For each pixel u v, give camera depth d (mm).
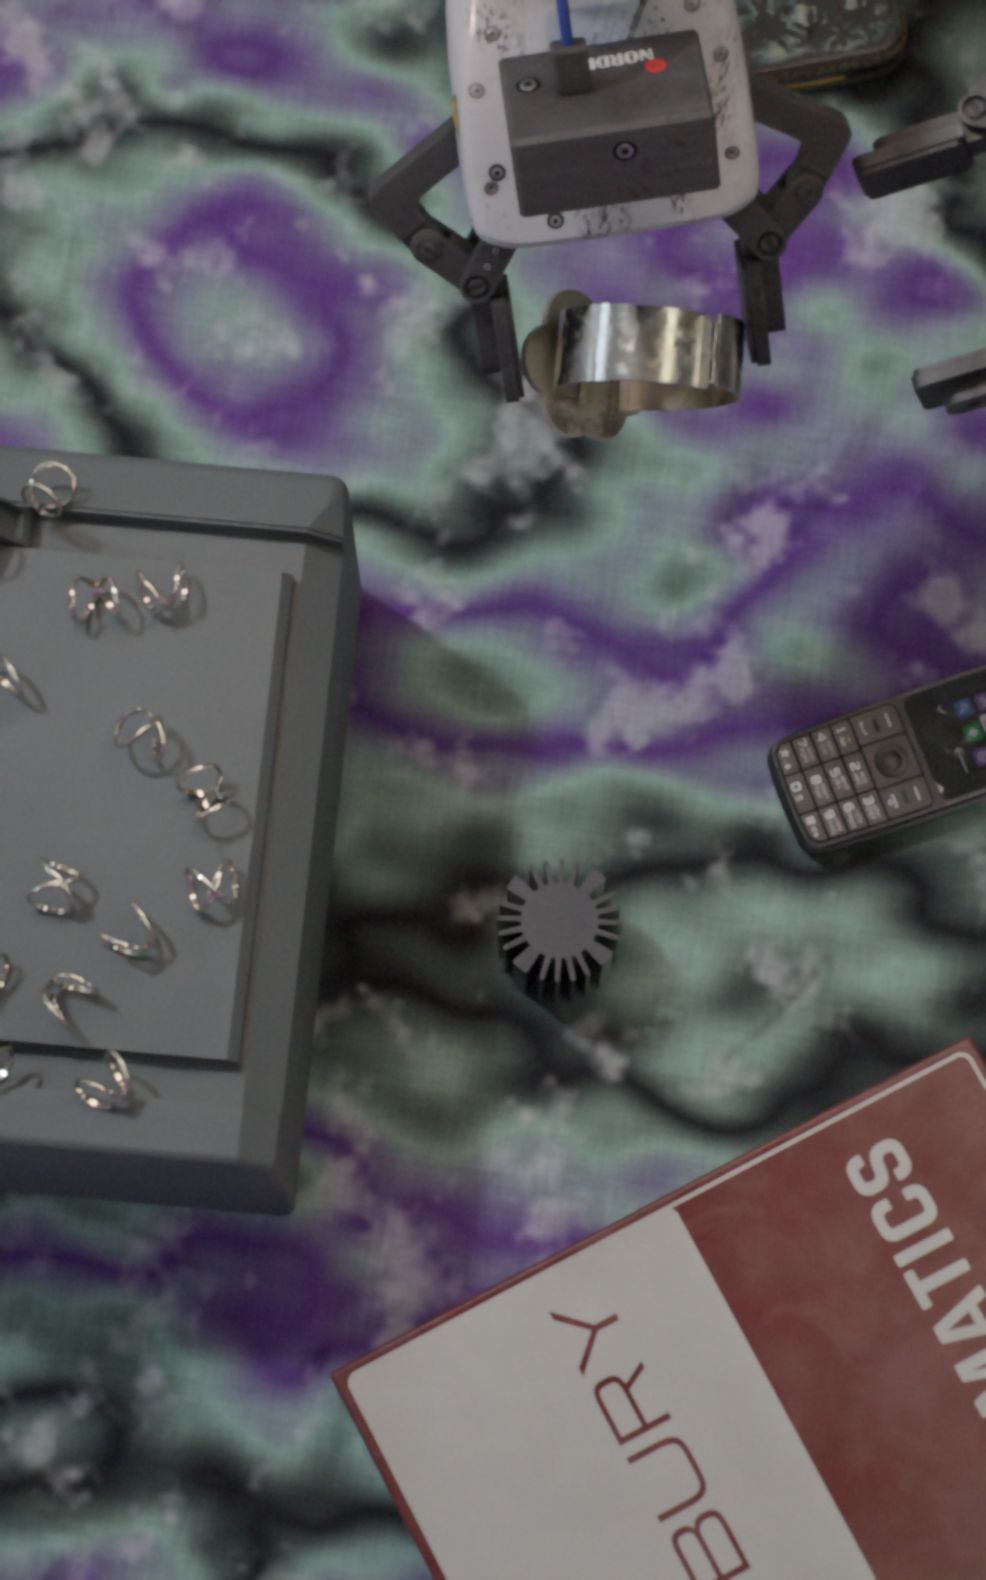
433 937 1498
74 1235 1469
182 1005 1336
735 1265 1425
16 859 1349
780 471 1545
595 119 1167
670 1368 1416
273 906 1356
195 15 1593
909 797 1495
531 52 1223
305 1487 1446
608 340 1273
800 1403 1413
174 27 1591
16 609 1371
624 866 1505
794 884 1503
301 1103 1444
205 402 1552
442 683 1523
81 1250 1468
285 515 1382
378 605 1531
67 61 1587
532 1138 1479
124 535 1387
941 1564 1399
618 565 1535
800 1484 1406
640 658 1526
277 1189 1385
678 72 1178
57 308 1561
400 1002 1492
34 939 1342
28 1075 1339
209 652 1367
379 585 1533
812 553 1537
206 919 1343
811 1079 1485
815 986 1493
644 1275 1424
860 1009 1491
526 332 1559
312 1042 1475
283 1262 1467
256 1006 1346
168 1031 1334
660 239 1569
